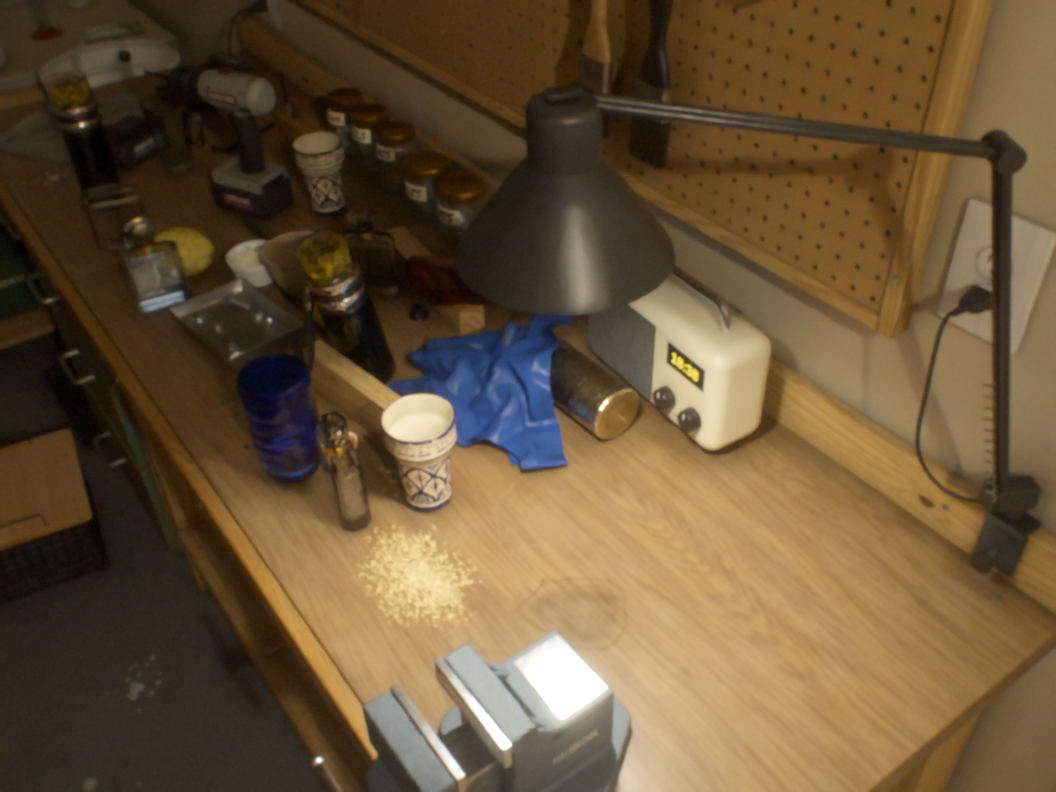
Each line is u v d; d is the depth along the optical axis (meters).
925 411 1.050
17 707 1.988
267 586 1.047
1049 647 0.987
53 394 2.757
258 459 1.198
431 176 1.579
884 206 0.955
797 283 1.088
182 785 1.849
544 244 0.677
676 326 1.127
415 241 1.507
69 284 1.513
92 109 1.606
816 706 0.918
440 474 1.086
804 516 1.101
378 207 1.670
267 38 2.108
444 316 1.412
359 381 1.205
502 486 1.150
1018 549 0.987
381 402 1.173
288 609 1.023
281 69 2.113
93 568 2.233
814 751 0.883
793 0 0.948
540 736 0.792
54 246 1.600
